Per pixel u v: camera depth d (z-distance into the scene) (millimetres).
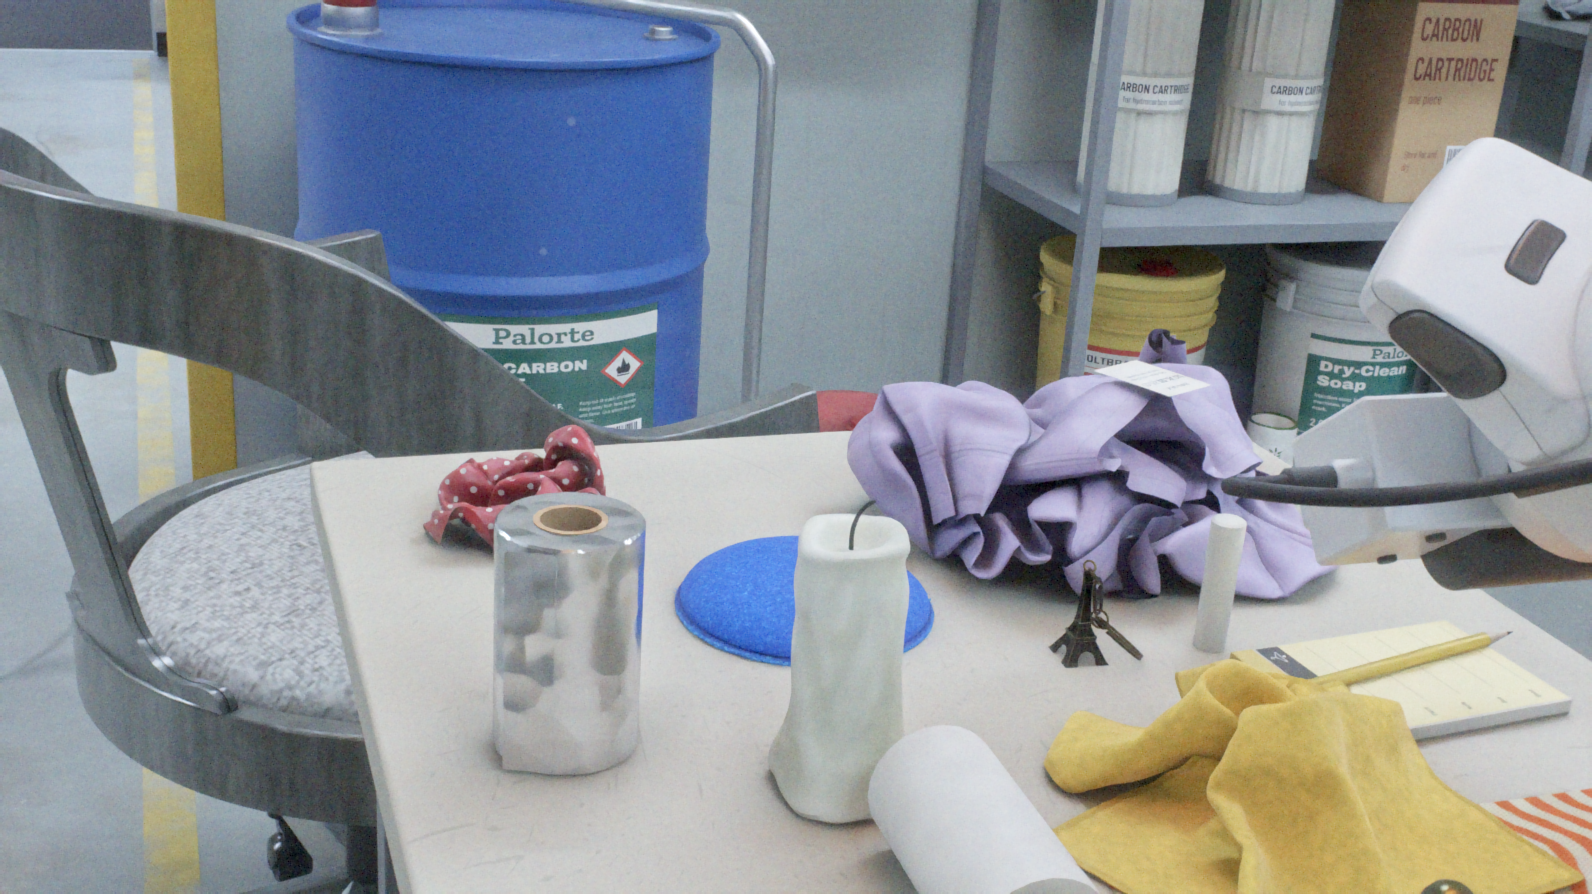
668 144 2381
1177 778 750
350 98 2282
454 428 1291
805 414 1534
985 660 853
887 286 3182
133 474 3177
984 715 803
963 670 842
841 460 1084
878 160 3092
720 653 841
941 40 3052
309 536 1675
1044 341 3052
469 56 2209
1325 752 695
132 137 5684
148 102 6208
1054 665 853
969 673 839
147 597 1588
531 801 713
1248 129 2940
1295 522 1016
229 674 1484
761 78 2130
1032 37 3106
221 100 2705
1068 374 2814
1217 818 719
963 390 970
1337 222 2883
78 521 1408
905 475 948
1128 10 2627
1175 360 1079
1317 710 704
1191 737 729
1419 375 3648
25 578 2771
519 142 2259
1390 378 3133
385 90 2252
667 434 1421
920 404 957
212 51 2671
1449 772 784
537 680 715
